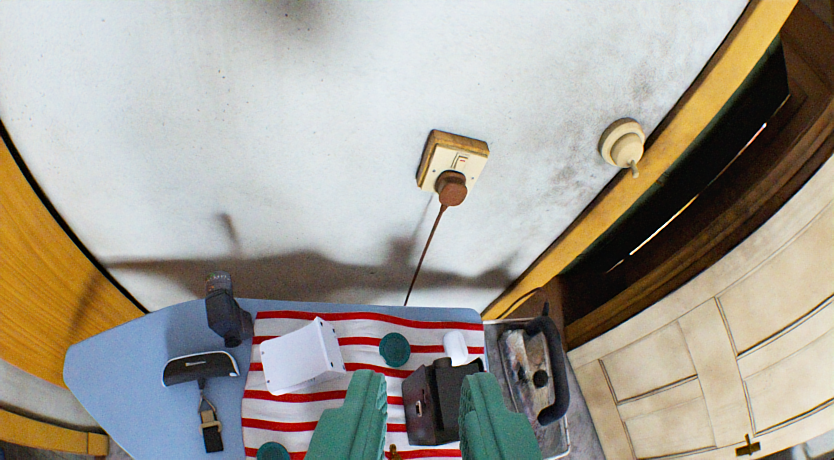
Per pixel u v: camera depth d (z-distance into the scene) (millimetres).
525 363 548
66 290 317
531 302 1789
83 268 379
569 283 1973
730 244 714
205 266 553
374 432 67
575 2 203
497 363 592
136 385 346
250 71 247
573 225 546
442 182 382
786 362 456
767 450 481
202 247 496
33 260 206
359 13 220
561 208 512
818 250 301
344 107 314
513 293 783
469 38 252
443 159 364
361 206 470
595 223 526
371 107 319
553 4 210
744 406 638
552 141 377
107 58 147
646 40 219
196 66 217
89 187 278
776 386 494
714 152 961
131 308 601
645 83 272
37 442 282
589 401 1547
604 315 1446
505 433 65
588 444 1470
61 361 285
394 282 706
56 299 282
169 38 175
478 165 376
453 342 546
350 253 583
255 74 252
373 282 696
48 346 246
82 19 86
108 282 486
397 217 504
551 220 543
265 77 258
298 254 565
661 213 1474
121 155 265
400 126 348
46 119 136
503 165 417
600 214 501
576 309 1888
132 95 205
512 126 356
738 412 665
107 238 395
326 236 527
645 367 1175
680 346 979
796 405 379
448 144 353
